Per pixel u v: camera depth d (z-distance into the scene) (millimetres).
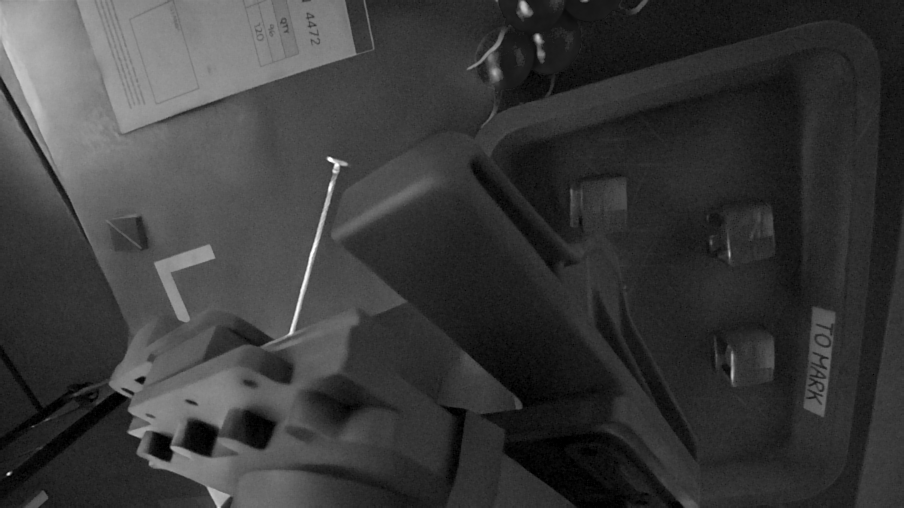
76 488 1847
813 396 335
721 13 261
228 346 90
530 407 95
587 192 295
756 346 310
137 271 446
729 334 326
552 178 327
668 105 288
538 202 337
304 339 76
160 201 408
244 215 396
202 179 390
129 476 1732
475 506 75
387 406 70
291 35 324
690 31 270
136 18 340
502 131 298
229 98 355
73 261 1364
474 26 298
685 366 363
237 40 333
